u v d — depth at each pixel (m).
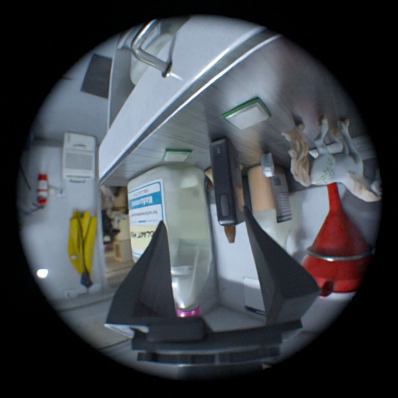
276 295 0.085
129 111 0.221
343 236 0.230
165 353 0.074
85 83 1.022
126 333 0.095
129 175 0.318
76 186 1.816
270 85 0.112
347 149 0.179
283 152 0.271
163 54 0.155
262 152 0.263
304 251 0.373
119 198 4.625
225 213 0.183
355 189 0.161
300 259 0.380
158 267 0.122
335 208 0.258
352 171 0.154
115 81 0.413
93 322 1.222
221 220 0.186
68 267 1.629
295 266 0.085
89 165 1.711
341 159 0.151
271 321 0.110
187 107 0.133
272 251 0.096
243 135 0.196
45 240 1.513
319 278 0.229
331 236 0.244
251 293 0.476
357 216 0.293
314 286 0.073
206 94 0.119
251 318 0.459
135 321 0.080
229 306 0.538
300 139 0.152
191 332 0.072
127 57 0.446
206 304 0.524
